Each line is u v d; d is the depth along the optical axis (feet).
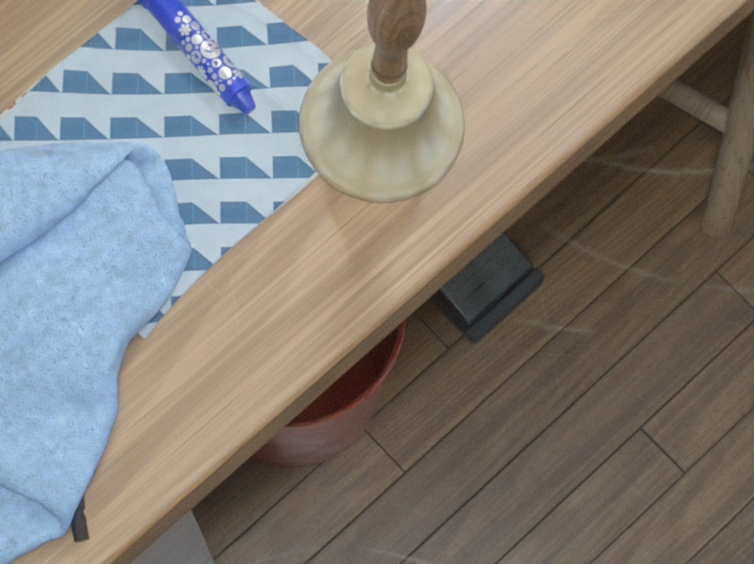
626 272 5.444
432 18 2.982
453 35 2.973
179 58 2.949
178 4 2.922
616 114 2.943
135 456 2.754
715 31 3.014
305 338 2.814
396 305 2.836
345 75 2.751
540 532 5.203
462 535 5.197
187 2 2.979
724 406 5.323
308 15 2.980
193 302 2.829
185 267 2.842
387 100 2.723
